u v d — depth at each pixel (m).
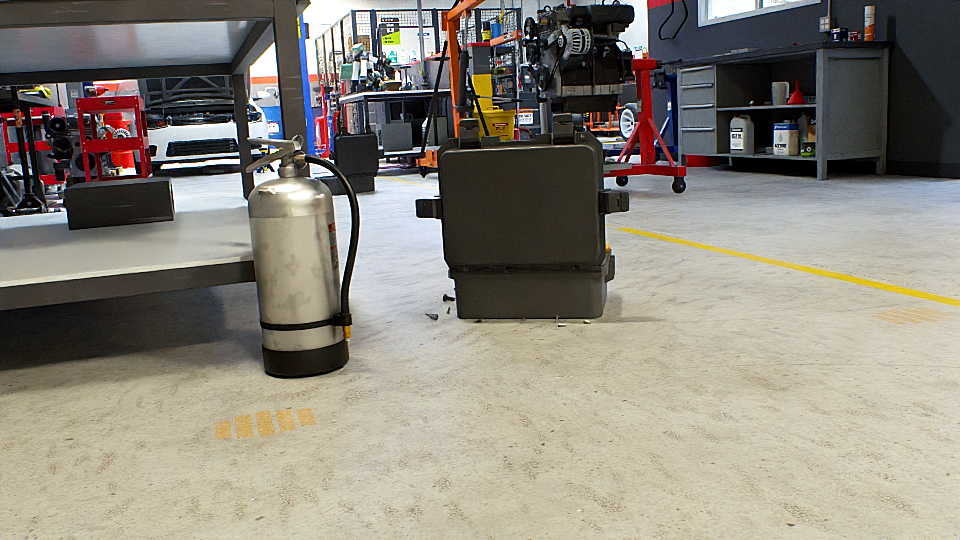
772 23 6.560
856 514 1.017
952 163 5.105
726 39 7.150
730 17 7.050
